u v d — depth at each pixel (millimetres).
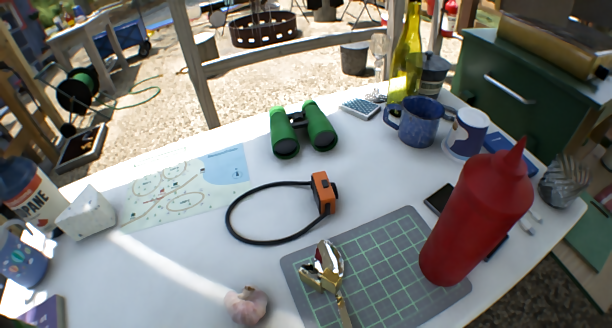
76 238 402
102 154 1813
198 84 1521
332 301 334
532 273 995
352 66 2276
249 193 471
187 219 443
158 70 2936
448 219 267
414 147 536
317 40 1738
